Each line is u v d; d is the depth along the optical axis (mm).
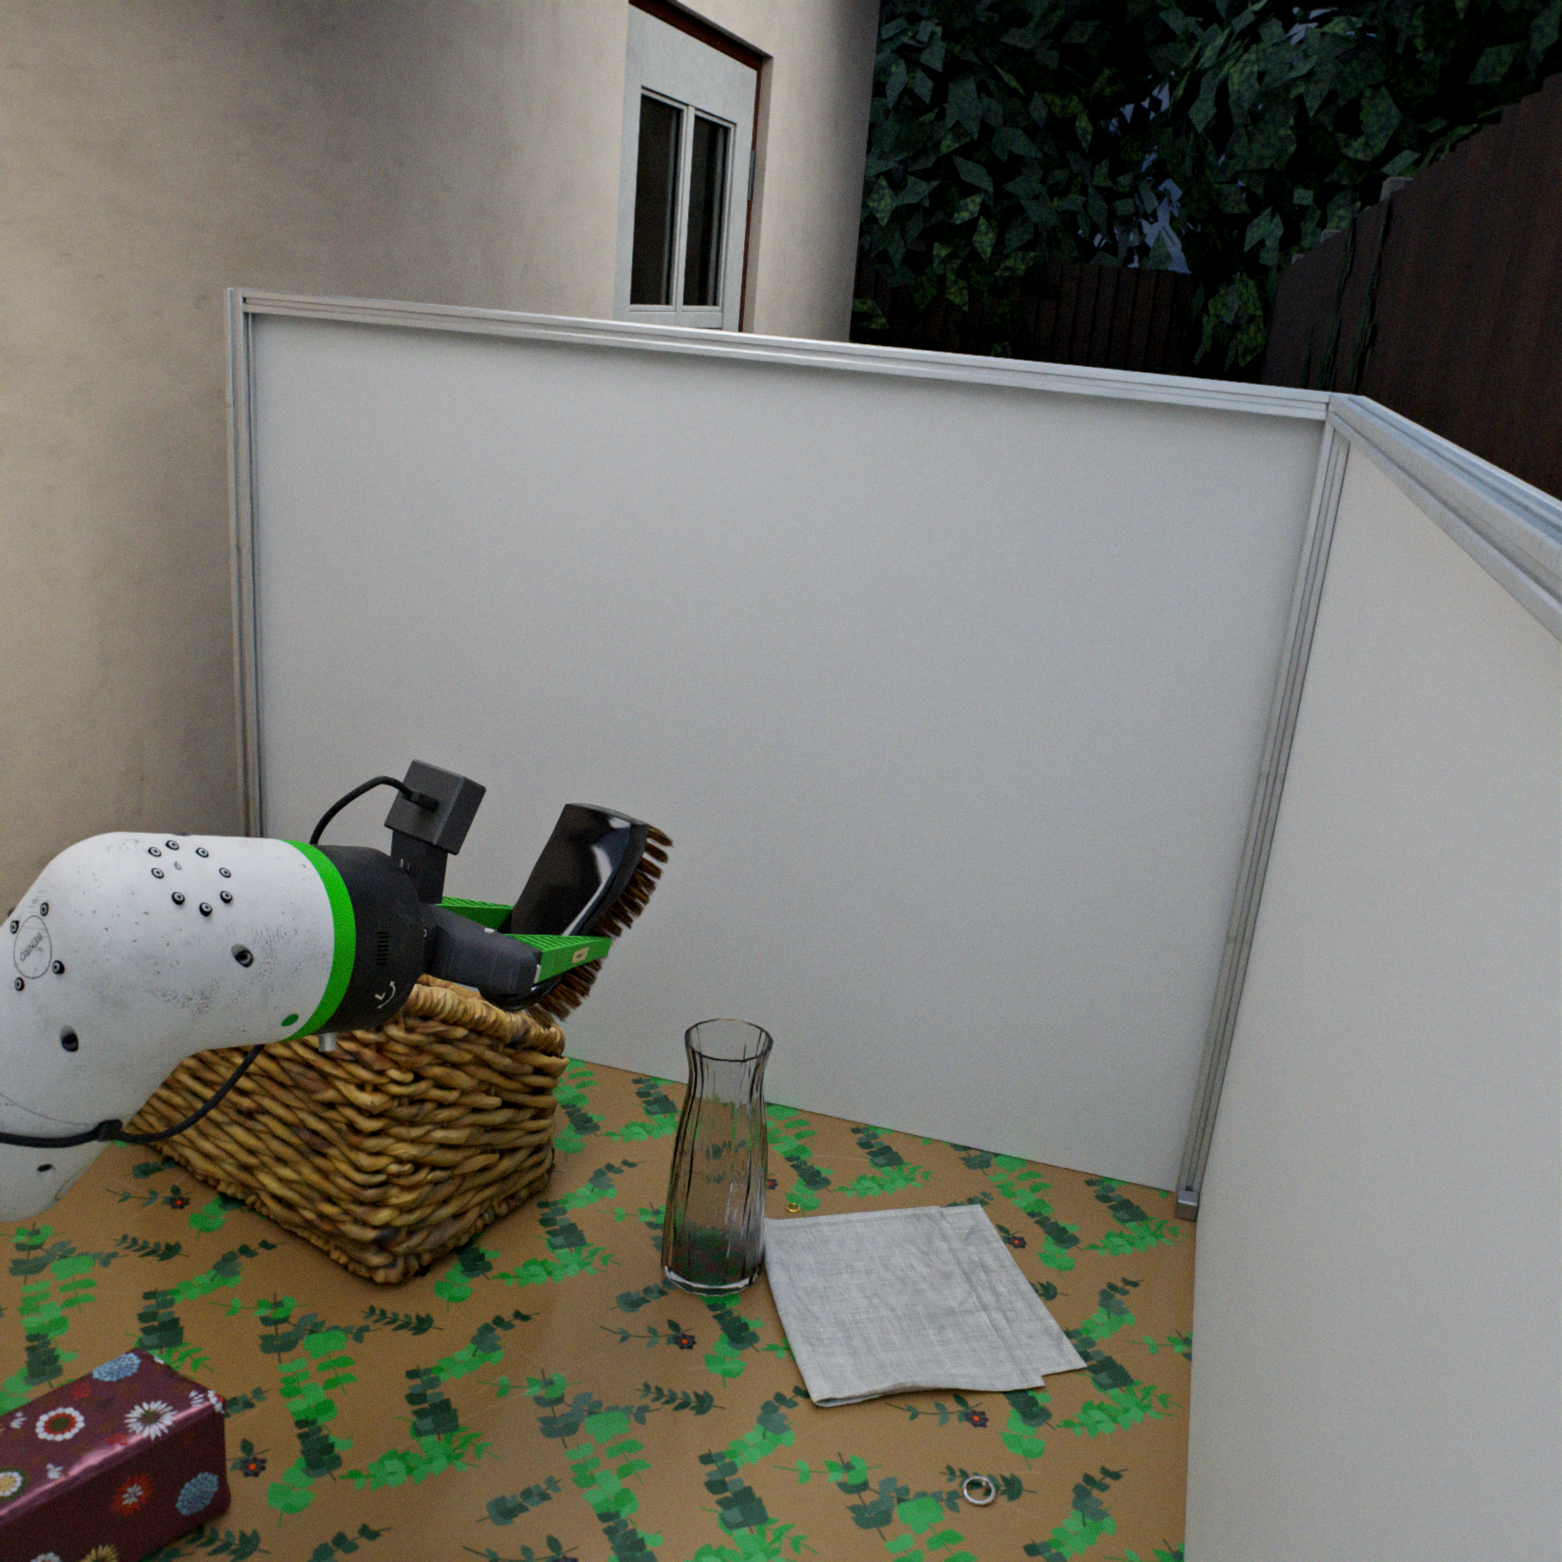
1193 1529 906
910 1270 1180
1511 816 439
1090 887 1263
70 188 1272
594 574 1307
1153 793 1225
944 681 1247
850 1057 1374
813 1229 1225
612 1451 977
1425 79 5920
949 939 1313
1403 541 747
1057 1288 1180
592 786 1367
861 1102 1384
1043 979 1299
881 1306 1135
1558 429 1010
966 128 7582
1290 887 1001
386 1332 1067
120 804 1474
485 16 1908
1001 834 1271
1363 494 955
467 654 1364
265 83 1503
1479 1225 397
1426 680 618
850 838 1311
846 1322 1114
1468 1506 360
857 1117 1390
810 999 1368
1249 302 6339
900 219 7867
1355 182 6318
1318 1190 671
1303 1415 607
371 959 749
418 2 1750
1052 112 7849
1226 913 1237
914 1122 1375
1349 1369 532
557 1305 1111
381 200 1748
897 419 1195
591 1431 992
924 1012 1340
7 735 1309
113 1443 829
